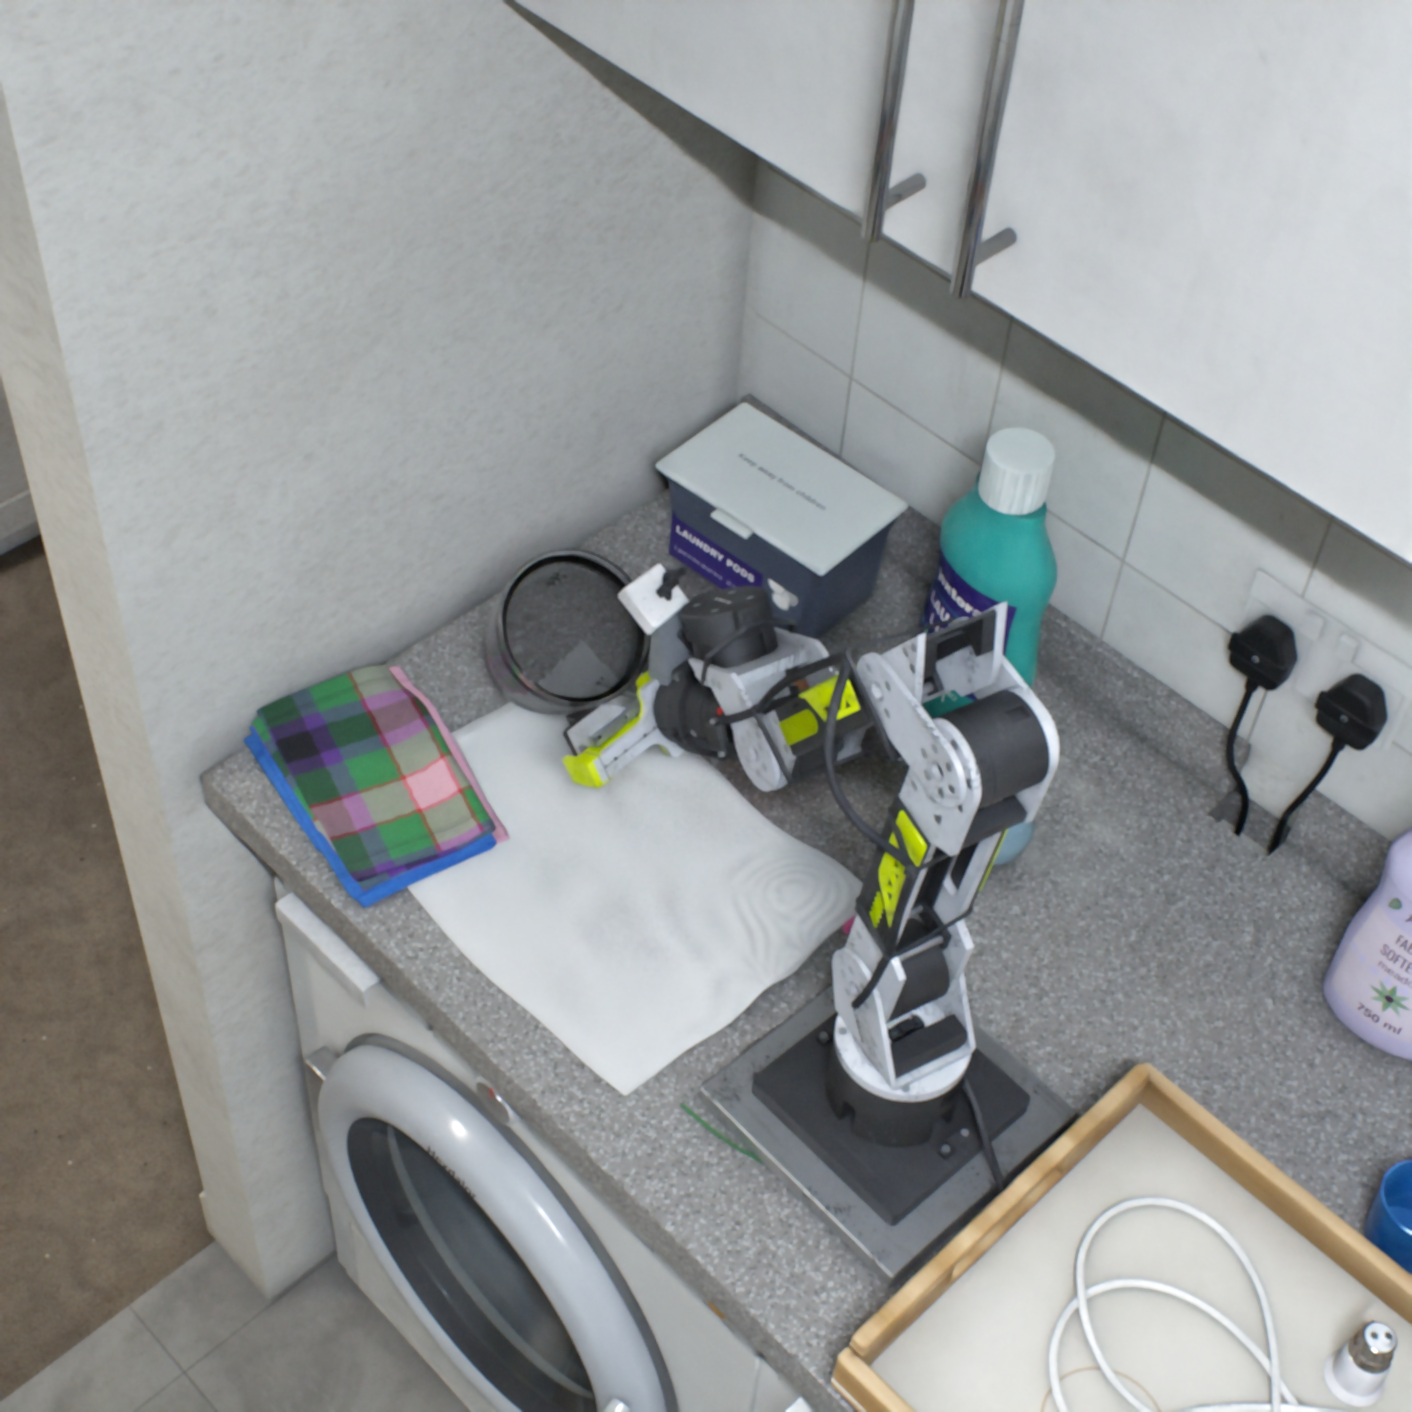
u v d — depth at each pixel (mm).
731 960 1570
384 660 1790
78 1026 2553
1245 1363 1353
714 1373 1635
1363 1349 1309
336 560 1666
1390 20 924
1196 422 1124
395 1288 2214
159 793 1676
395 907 1591
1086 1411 1326
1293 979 1593
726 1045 1525
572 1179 1650
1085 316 1144
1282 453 1091
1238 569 1584
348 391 1562
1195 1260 1400
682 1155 1463
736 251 1819
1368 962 1509
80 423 1391
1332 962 1563
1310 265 1019
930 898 1360
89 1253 2357
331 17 1348
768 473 1783
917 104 1157
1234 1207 1428
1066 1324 1364
